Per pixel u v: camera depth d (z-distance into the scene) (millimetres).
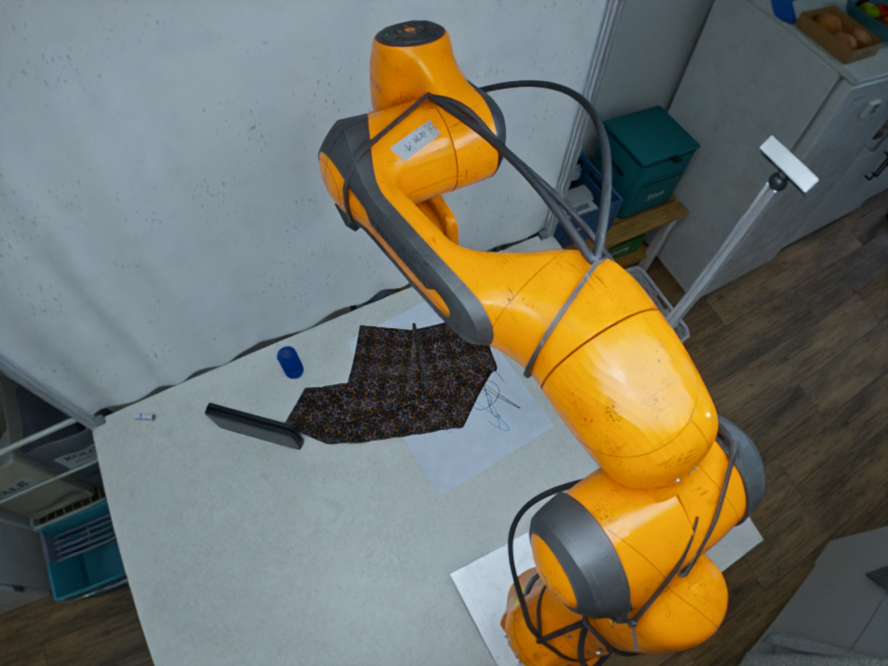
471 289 398
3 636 1576
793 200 1793
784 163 631
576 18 846
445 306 422
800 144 1486
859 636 1172
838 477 1938
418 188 482
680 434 333
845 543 1676
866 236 2575
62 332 875
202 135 720
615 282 378
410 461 1113
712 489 385
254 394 1176
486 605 966
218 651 919
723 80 1657
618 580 363
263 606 965
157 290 921
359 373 1196
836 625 1308
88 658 1574
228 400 1168
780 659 1107
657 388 341
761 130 1604
